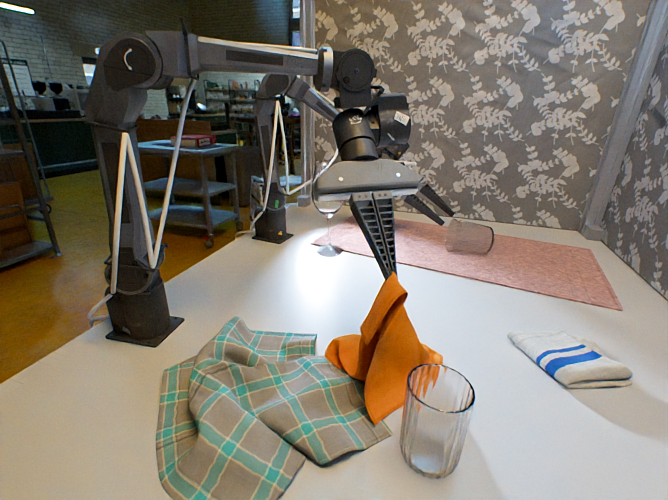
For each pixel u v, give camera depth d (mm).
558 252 915
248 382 444
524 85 998
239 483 335
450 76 1050
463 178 1142
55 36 7782
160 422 412
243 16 10859
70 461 367
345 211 1244
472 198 1156
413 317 629
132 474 356
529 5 931
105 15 8778
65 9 7894
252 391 442
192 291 700
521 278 771
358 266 823
